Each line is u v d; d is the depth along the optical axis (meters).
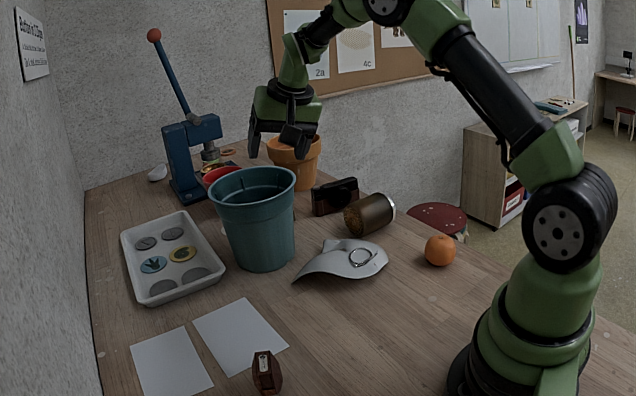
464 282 0.614
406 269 0.670
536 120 0.267
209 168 1.130
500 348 0.308
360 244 0.685
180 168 1.013
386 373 0.466
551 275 0.265
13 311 0.263
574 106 2.616
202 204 0.992
